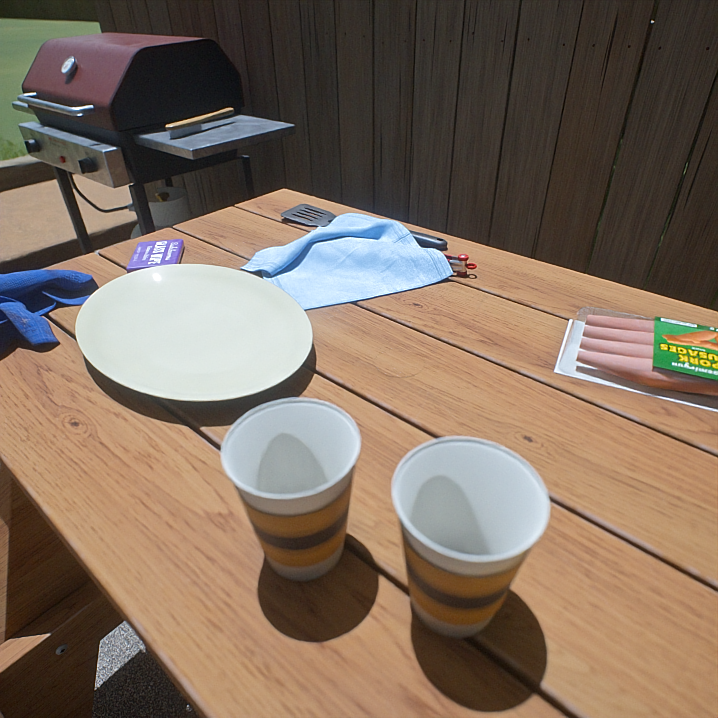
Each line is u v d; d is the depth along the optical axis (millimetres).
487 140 1399
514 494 331
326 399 547
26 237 2641
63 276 719
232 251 867
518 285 747
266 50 1773
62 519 427
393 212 1728
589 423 510
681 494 437
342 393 554
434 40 1371
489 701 313
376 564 393
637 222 1244
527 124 1310
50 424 522
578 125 1232
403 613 358
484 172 1446
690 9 1007
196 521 423
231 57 1900
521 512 326
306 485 411
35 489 454
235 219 984
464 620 322
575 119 1230
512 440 493
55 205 3037
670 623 349
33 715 788
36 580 703
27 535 667
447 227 1611
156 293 723
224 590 374
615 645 338
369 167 1708
